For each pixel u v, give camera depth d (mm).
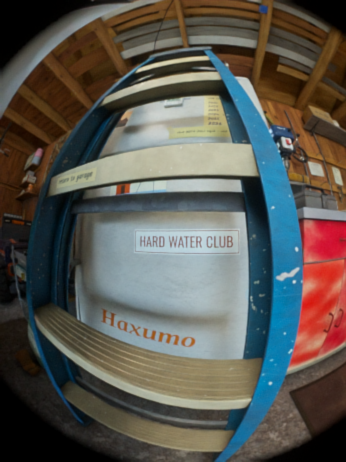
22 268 489
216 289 349
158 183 396
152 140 417
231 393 83
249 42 470
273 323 94
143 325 359
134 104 330
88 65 582
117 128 448
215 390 91
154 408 240
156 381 104
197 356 329
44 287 196
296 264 104
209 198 239
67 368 150
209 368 131
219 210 236
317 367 298
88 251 404
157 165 159
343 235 394
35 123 1009
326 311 366
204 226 370
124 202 262
